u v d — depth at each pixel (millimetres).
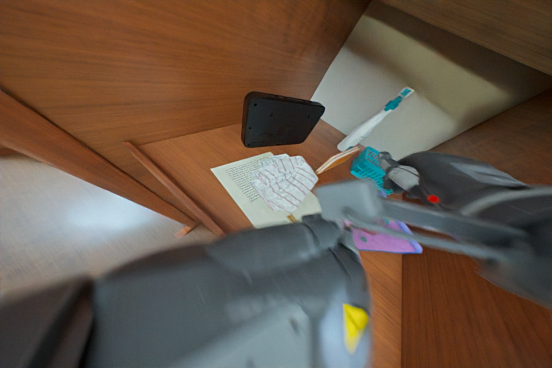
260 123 294
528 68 387
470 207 75
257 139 340
